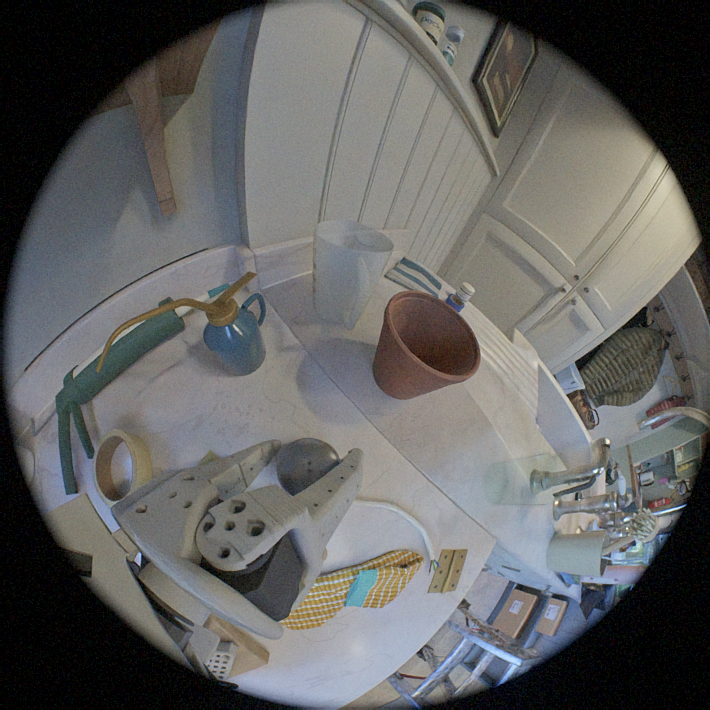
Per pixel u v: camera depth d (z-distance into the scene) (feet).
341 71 0.235
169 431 0.436
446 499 0.569
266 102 0.256
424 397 0.836
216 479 0.172
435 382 0.520
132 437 0.313
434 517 0.518
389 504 0.514
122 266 0.369
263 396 0.648
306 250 1.006
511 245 2.340
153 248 0.466
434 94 0.449
